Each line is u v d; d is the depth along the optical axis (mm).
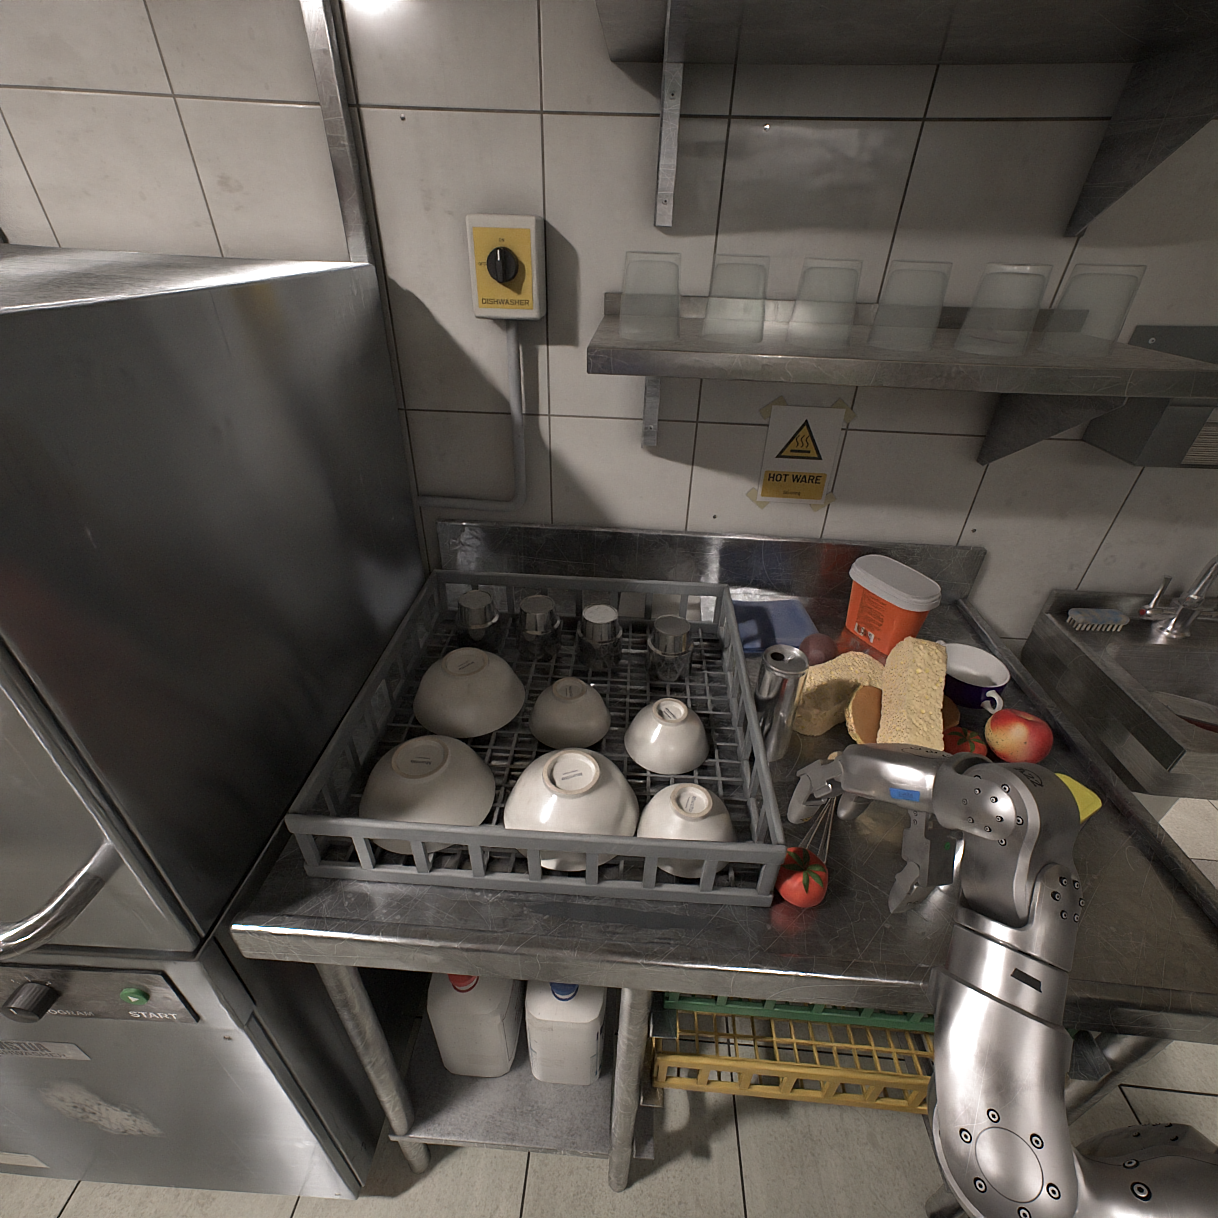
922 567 1090
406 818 635
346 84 779
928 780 418
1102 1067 697
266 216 864
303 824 579
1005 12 564
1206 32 616
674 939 586
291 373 660
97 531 433
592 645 898
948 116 762
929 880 428
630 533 1089
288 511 669
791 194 813
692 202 824
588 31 738
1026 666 1188
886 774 439
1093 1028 559
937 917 613
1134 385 653
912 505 1044
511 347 907
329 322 733
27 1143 898
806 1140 1138
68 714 419
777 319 887
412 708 851
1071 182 791
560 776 664
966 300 869
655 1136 1134
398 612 1008
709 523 1086
